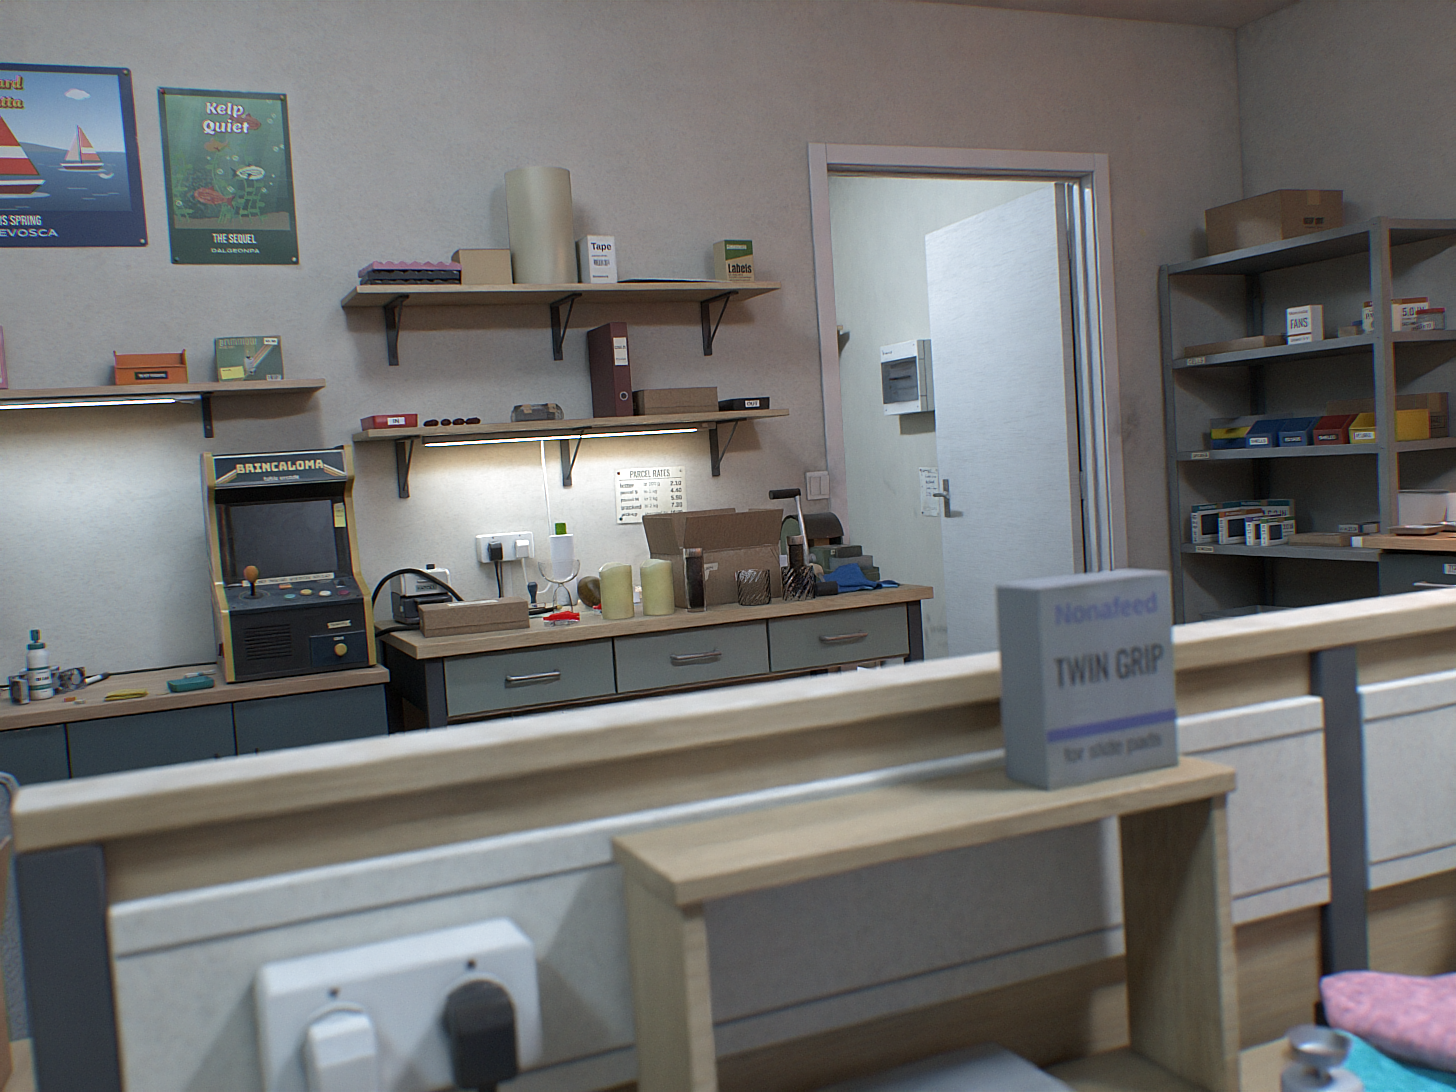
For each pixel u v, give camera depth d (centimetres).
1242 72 459.3
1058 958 94.7
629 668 314.4
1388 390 370.0
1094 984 97.5
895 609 342.6
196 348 331.6
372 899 75.6
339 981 70.9
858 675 92.0
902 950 89.5
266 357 324.9
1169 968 91.1
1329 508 441.5
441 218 354.6
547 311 366.8
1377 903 108.7
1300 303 445.2
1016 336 478.5
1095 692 84.9
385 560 351.3
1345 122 423.3
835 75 399.8
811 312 398.8
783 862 73.5
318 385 325.1
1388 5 405.9
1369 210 418.1
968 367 513.5
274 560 310.9
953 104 416.4
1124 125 442.8
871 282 615.1
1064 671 83.9
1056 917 94.5
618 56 372.8
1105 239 439.2
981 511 513.0
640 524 379.2
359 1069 68.6
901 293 592.7
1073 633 84.1
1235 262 422.0
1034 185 502.5
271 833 74.5
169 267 328.7
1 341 308.8
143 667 328.9
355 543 317.1
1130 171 444.3
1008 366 485.4
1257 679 102.9
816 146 396.4
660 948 75.1
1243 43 457.8
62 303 319.6
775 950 85.8
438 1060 73.1
